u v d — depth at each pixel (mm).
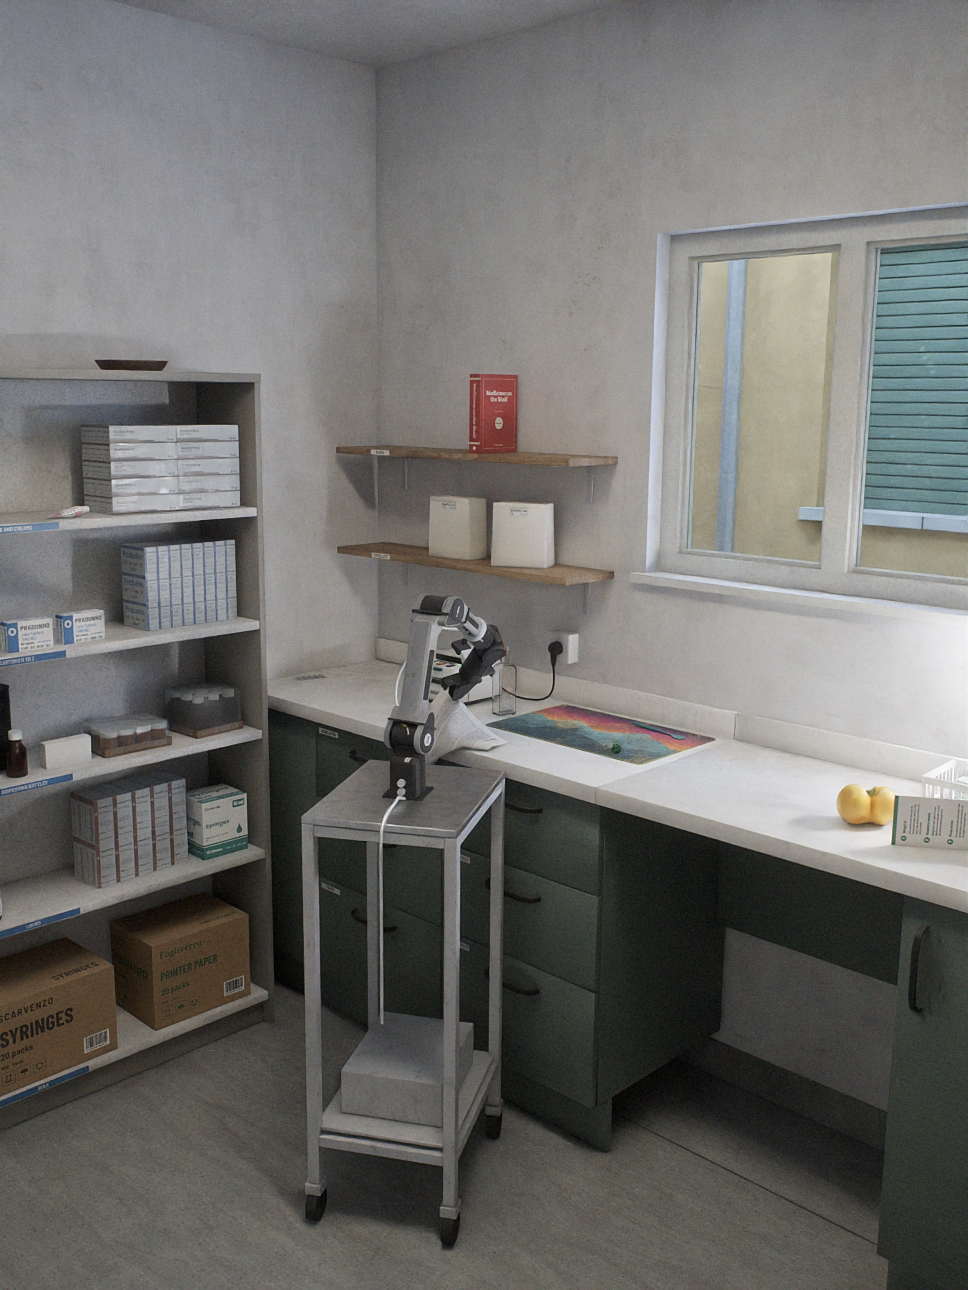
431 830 2460
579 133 3206
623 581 3295
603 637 3367
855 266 2793
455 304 3589
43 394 3076
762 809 2574
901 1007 2292
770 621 3000
